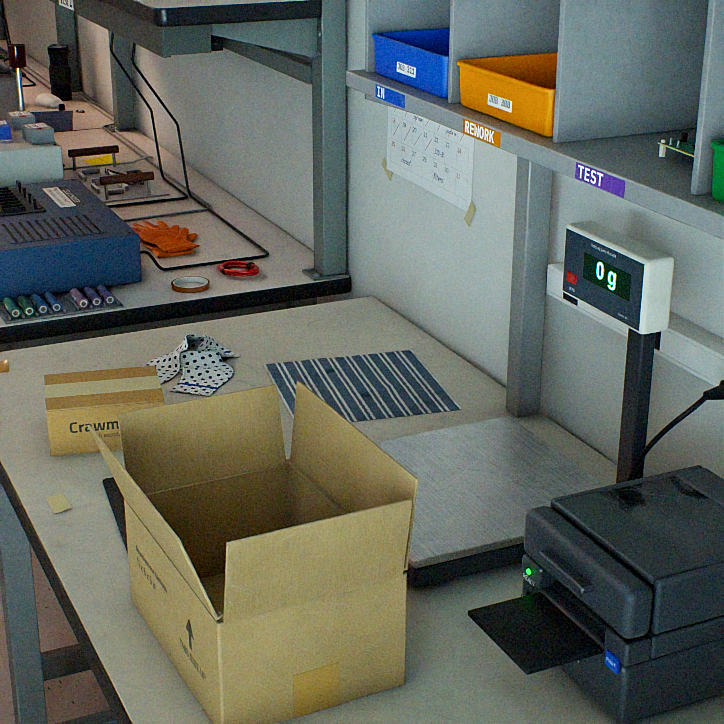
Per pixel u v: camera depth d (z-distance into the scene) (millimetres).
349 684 1356
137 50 3723
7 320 2373
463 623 1496
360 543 1290
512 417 2008
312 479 1519
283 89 2799
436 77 1564
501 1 1525
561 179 1907
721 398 1530
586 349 1916
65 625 3119
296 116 2758
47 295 2444
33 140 2957
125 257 2523
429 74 1579
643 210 1744
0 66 3393
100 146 3631
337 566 1291
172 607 1386
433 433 1846
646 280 1537
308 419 1518
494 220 2095
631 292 1563
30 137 2960
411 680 1398
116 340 2296
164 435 1502
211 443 1527
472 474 1732
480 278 2164
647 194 1200
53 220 2601
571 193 1889
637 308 1557
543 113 1371
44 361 2207
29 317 2388
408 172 2333
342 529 1269
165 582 1394
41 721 2428
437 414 2017
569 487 1699
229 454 1538
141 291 2531
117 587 1564
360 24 2419
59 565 1609
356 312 2429
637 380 1610
